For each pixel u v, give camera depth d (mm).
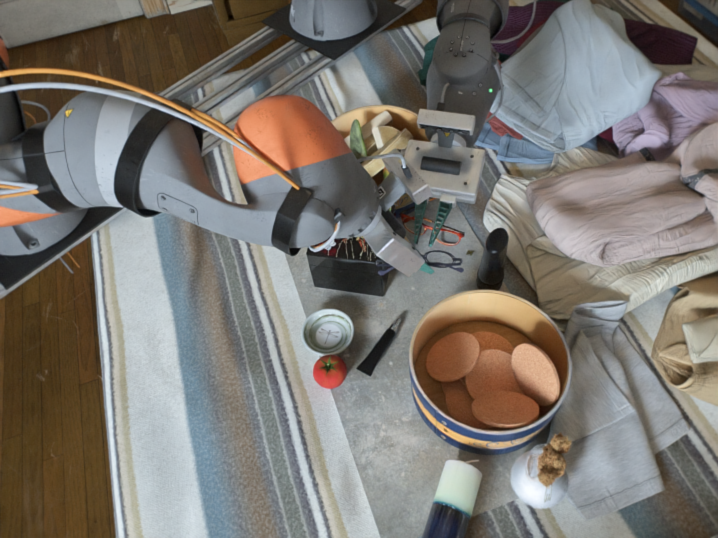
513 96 1342
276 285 1160
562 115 1280
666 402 961
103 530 1542
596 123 1247
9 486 1629
